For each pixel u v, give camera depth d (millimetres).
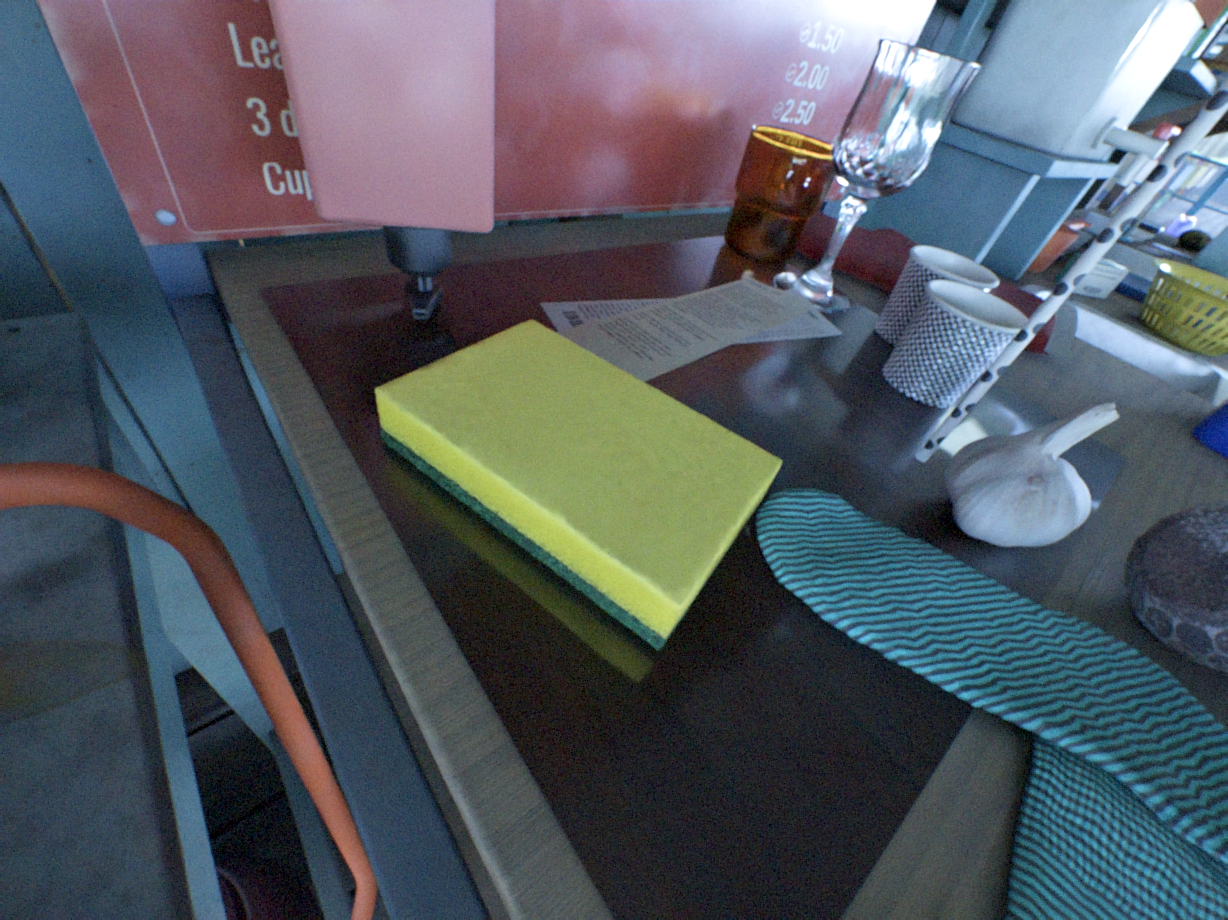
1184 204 11815
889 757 155
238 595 246
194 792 271
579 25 316
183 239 264
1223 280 909
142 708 180
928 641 182
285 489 204
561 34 313
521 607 168
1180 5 574
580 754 140
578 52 326
